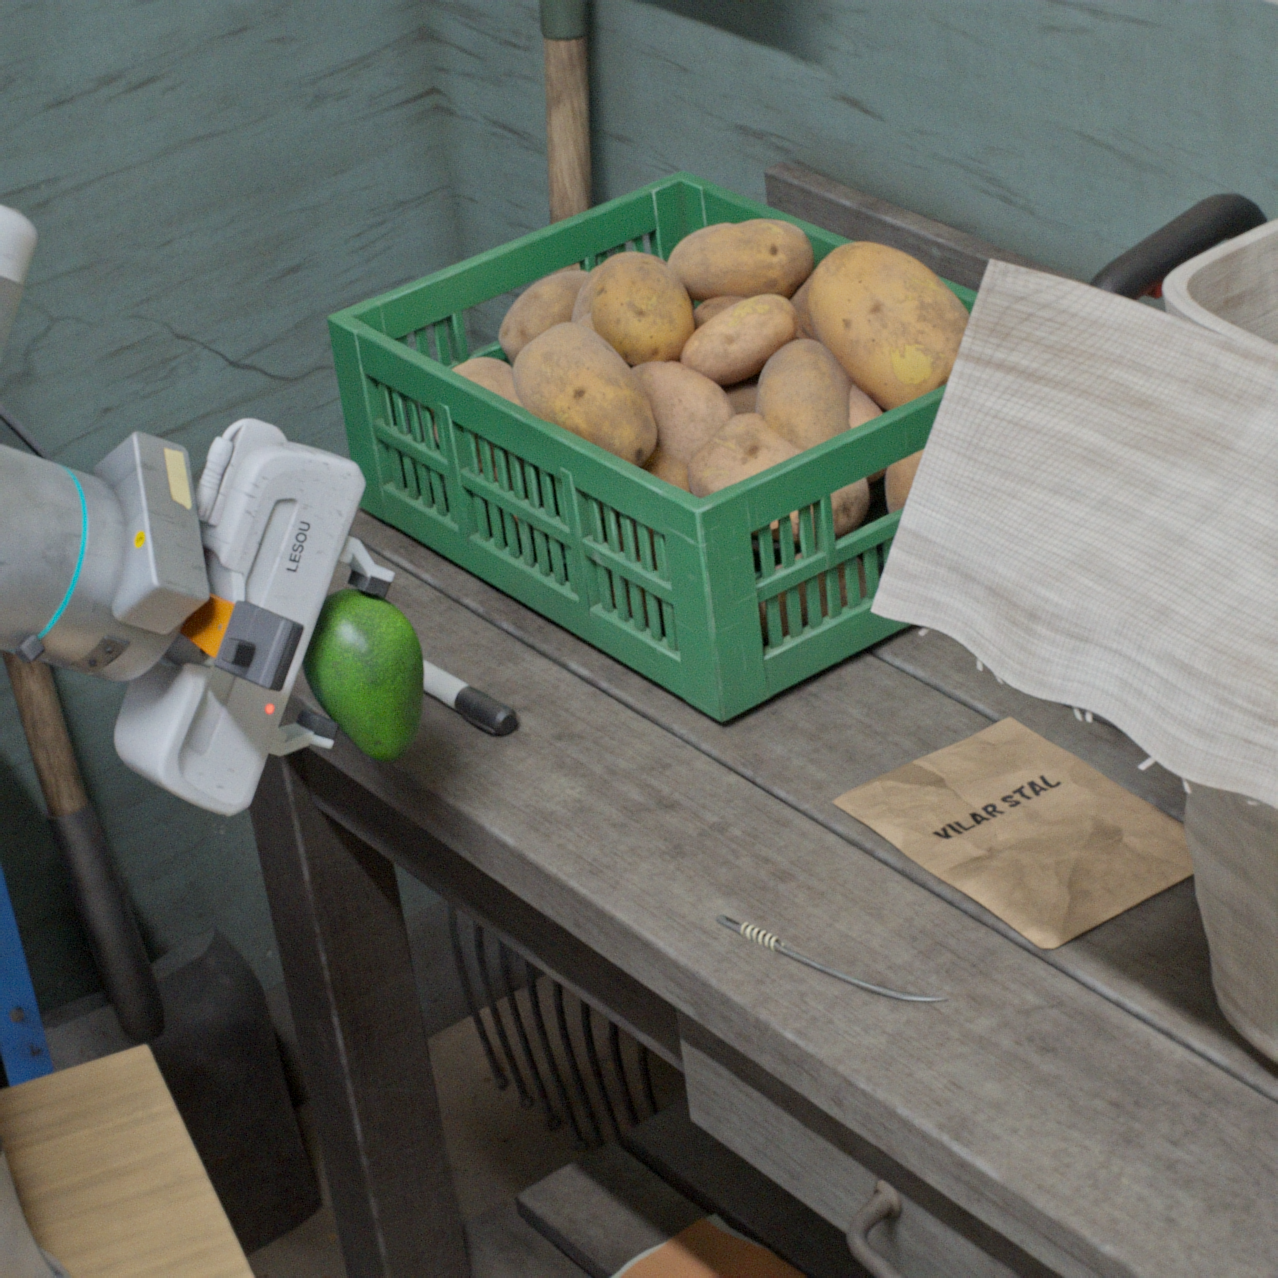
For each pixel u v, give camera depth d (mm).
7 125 2592
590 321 2165
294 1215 2979
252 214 2761
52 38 2589
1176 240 1855
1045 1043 1723
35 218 2637
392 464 2240
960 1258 1743
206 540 1779
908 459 2115
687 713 2037
